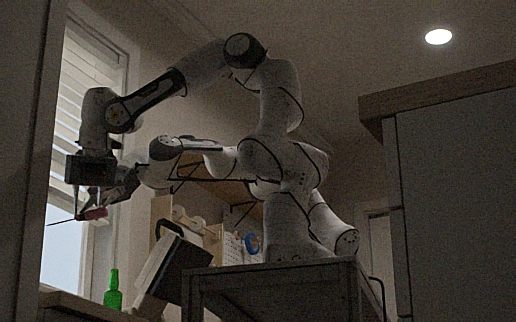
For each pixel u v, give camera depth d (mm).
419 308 923
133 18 3696
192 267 3028
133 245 3341
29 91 2071
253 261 4228
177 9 3994
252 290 1812
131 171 2491
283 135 2066
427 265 937
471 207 937
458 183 955
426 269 936
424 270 936
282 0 3989
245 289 1803
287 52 4439
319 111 5086
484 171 945
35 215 1987
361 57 4491
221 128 4258
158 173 2576
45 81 2125
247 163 2026
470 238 924
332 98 4930
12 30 2057
